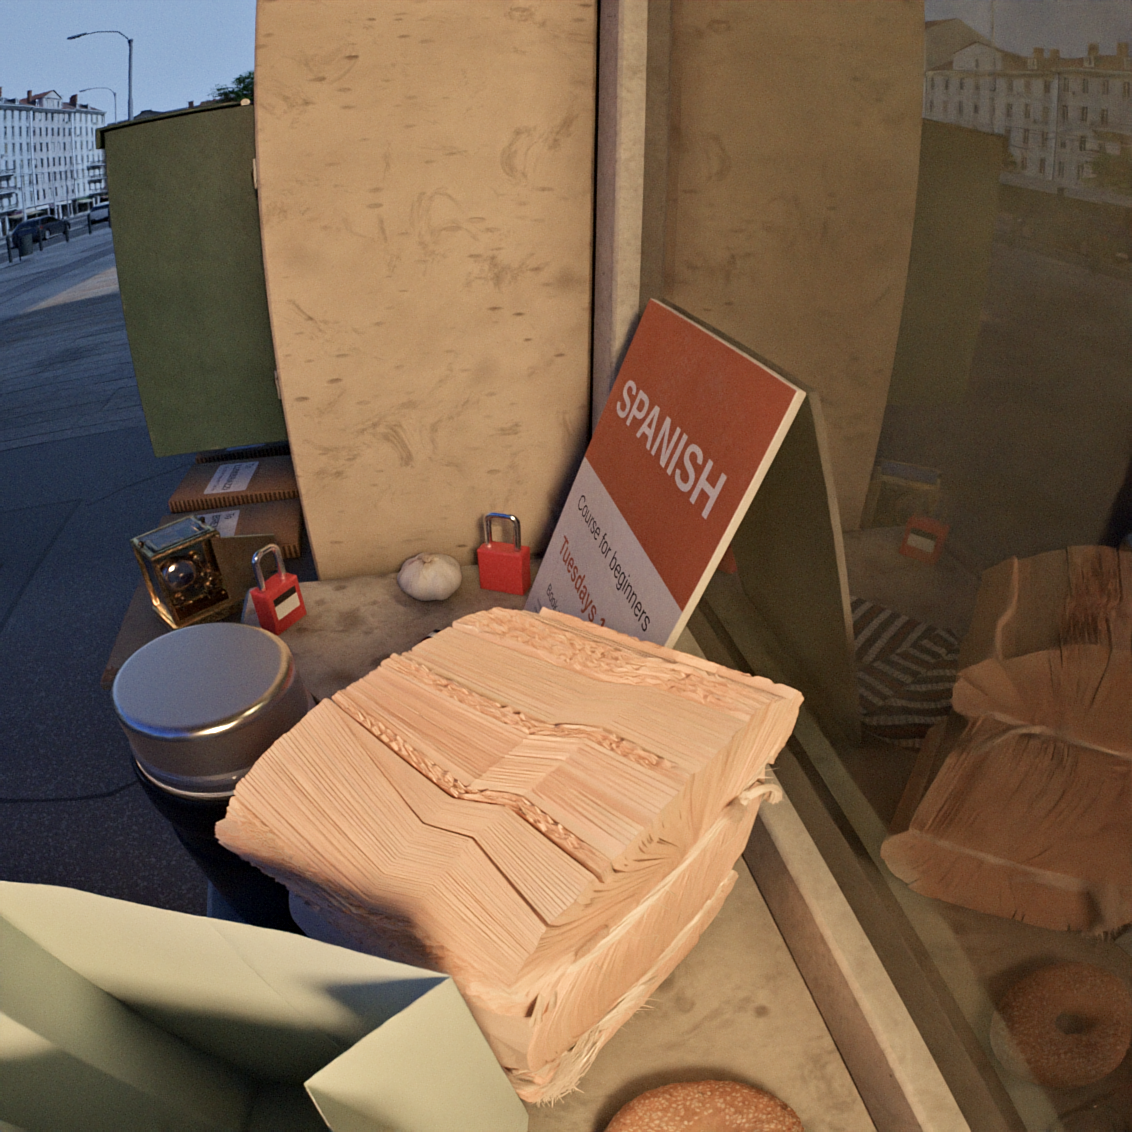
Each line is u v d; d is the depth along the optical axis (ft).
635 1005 1.082
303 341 1.812
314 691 1.814
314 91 1.392
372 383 1.930
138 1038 0.635
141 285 1.727
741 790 0.897
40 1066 0.428
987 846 4.254
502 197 1.681
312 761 0.733
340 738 0.753
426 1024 0.451
